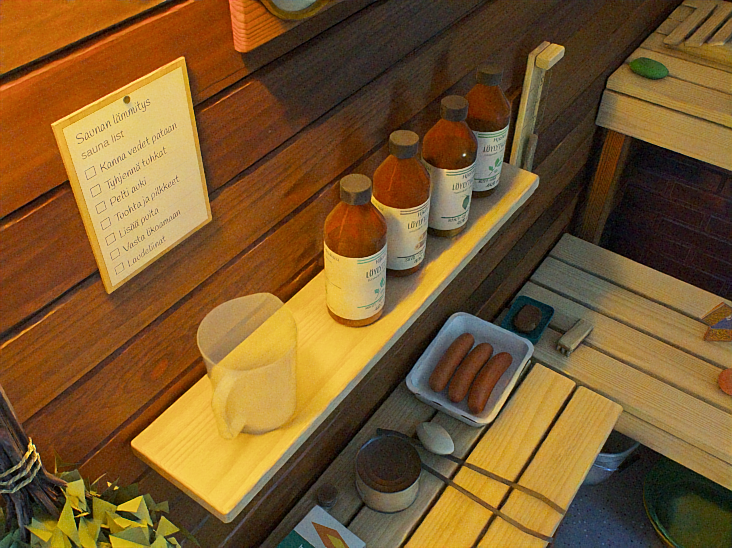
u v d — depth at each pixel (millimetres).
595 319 1713
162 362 719
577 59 1418
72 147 518
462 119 844
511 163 1264
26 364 574
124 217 588
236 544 1047
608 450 2102
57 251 552
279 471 1065
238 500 677
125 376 681
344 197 727
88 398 651
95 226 567
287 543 1063
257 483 691
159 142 585
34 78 476
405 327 847
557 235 1919
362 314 813
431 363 1350
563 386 1326
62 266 562
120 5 507
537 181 1046
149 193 600
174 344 723
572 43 1352
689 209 2354
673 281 1808
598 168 1807
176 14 551
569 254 1877
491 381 1290
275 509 1112
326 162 816
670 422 1504
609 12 1462
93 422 671
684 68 1668
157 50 550
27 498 519
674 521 1941
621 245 2590
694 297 1768
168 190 617
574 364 1614
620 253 2621
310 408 750
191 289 709
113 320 635
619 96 1642
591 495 2014
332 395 762
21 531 521
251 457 707
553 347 1649
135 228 604
